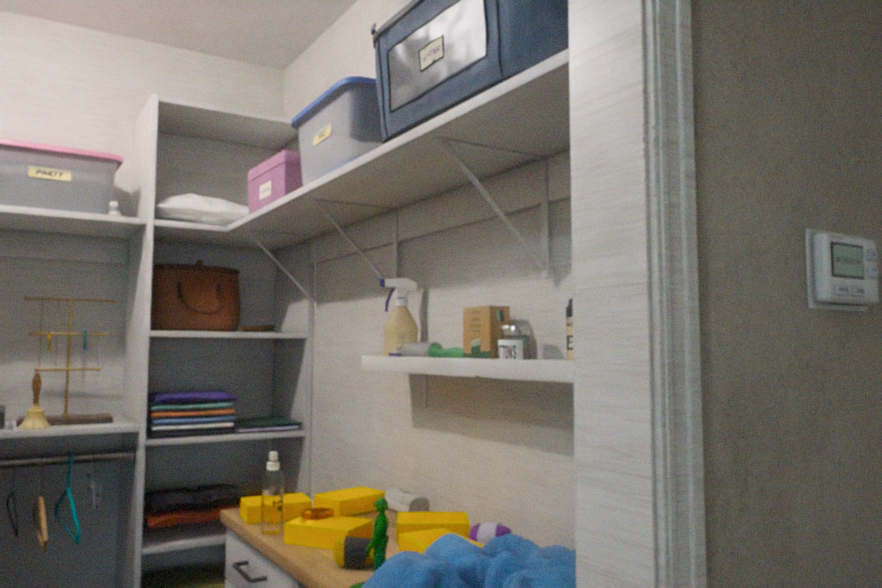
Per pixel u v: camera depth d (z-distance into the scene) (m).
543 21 1.042
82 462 2.124
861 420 1.021
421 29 1.257
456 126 1.232
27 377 2.327
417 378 1.855
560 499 1.373
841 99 1.054
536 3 1.045
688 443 0.811
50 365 2.363
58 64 2.439
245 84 2.776
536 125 1.225
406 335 1.792
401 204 1.897
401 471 1.904
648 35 0.836
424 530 1.405
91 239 2.437
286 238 2.488
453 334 1.720
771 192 0.948
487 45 1.100
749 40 0.946
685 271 0.827
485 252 1.623
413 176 1.589
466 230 1.693
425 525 1.465
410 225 1.886
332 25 2.458
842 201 1.036
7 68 2.359
